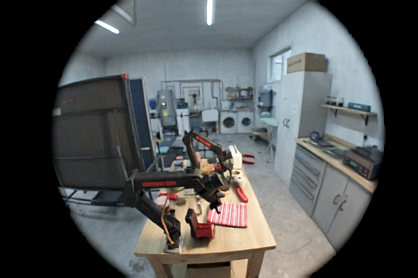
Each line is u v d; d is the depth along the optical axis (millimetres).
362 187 1017
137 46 4164
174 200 984
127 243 1453
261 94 3691
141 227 1683
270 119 3400
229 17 2748
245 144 4325
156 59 5013
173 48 4777
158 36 3559
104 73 4856
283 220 1739
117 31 2838
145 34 3321
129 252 1349
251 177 2697
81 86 1337
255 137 4427
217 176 592
